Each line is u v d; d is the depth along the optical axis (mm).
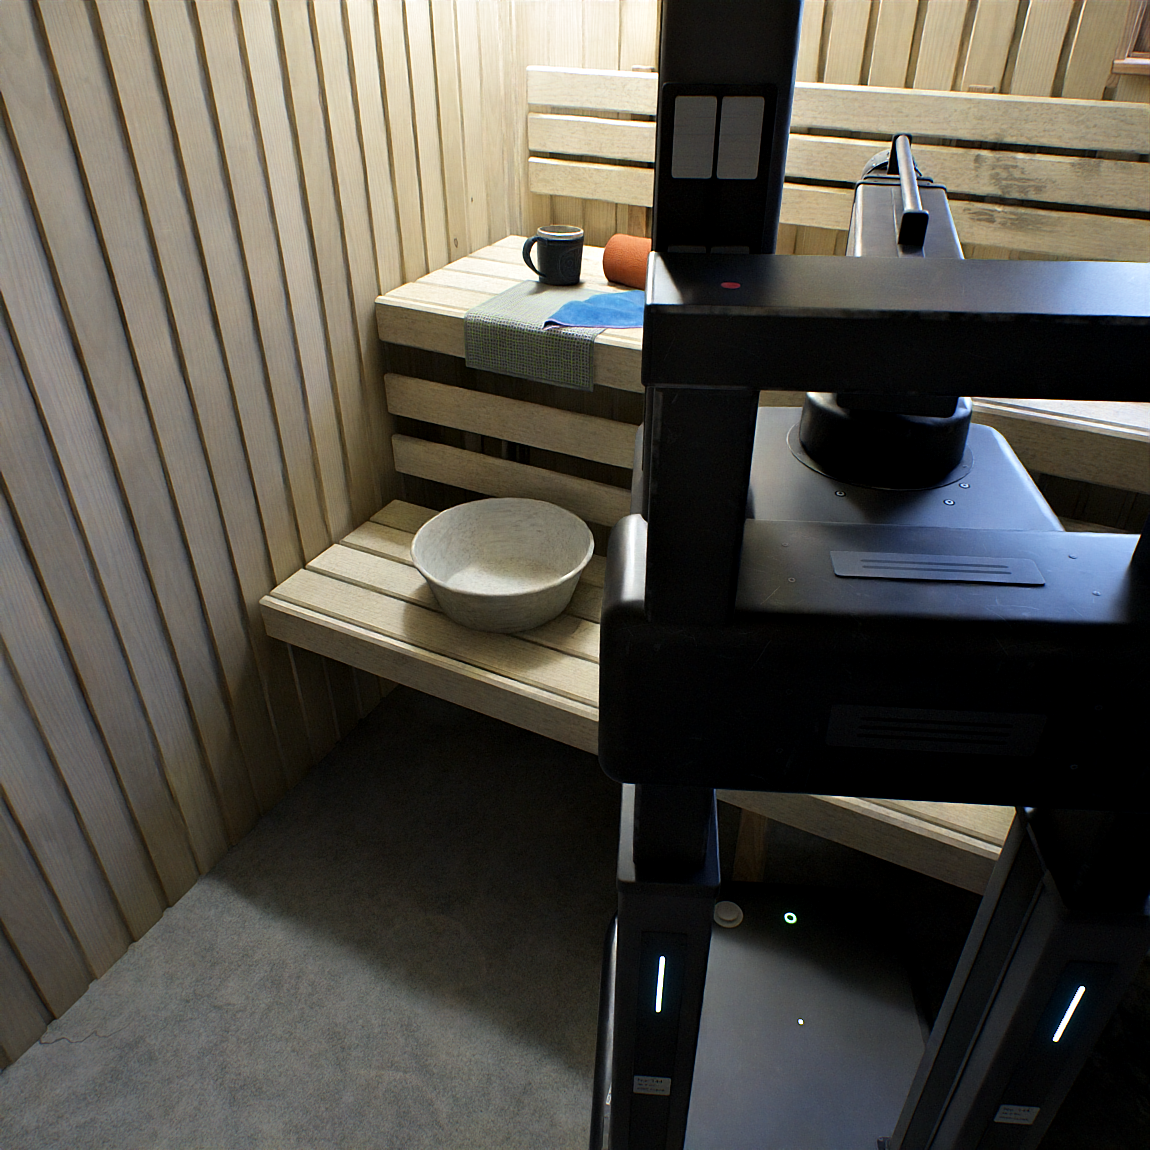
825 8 1776
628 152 2036
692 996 843
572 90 2023
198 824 1824
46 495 1352
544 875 1879
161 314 1447
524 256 1853
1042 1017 817
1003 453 840
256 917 1799
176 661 1667
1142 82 1615
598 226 2202
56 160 1239
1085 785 675
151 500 1522
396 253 1915
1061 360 505
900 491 783
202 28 1383
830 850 1930
